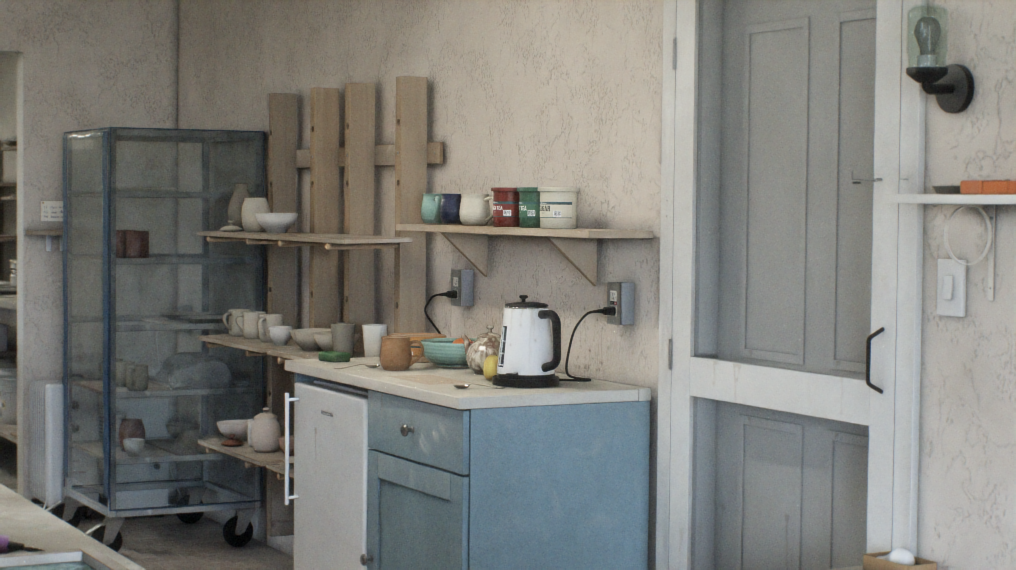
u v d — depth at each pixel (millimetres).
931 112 4043
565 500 4905
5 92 11489
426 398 4911
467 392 4863
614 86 5195
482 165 5899
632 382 5130
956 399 3983
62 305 8345
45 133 8276
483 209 5638
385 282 6557
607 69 5227
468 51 5976
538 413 4856
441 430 4868
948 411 4006
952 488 3997
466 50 5988
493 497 4805
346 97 6539
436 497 4917
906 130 4084
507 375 4967
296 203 7284
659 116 4995
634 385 5121
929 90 3921
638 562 5020
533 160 5607
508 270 5755
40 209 8280
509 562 4835
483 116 5889
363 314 6568
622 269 5169
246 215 6937
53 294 8323
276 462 6667
